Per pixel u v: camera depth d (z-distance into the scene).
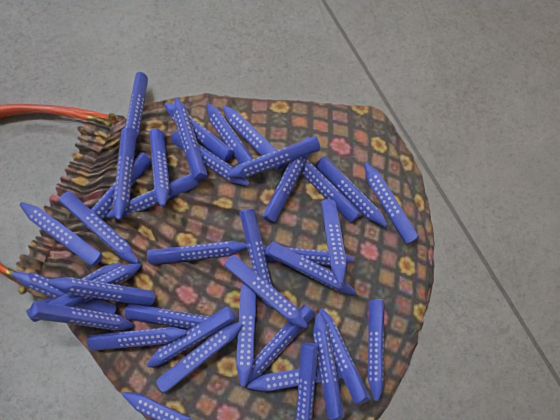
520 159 0.576
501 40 0.619
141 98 0.549
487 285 0.535
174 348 0.470
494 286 0.535
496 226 0.553
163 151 0.524
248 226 0.483
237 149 0.530
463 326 0.522
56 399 0.486
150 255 0.493
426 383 0.505
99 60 0.588
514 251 0.546
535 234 0.552
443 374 0.508
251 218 0.485
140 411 0.470
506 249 0.546
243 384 0.459
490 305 0.529
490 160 0.574
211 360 0.484
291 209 0.528
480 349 0.516
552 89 0.603
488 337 0.520
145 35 0.600
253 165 0.507
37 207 0.498
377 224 0.532
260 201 0.528
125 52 0.593
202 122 0.557
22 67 0.582
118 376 0.489
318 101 0.586
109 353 0.493
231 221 0.521
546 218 0.558
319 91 0.589
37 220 0.495
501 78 0.604
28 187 0.543
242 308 0.480
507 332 0.522
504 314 0.527
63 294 0.469
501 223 0.554
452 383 0.506
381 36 0.613
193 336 0.467
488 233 0.551
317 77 0.594
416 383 0.504
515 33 0.623
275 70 0.595
